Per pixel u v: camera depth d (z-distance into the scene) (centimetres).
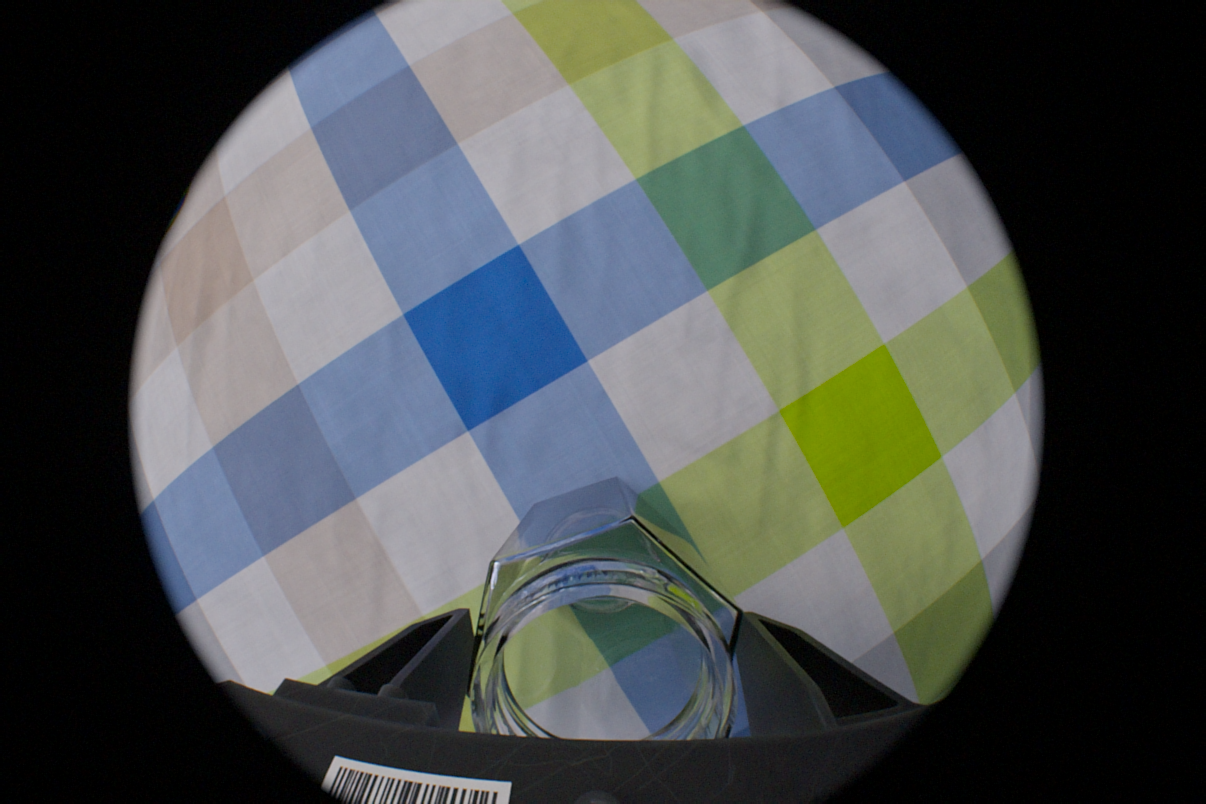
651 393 18.4
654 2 18.9
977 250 18.1
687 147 18.6
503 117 18.9
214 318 19.0
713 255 18.5
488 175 18.8
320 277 18.9
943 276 18.2
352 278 18.9
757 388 18.3
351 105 19.1
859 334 18.2
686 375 18.4
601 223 18.6
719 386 18.3
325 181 19.0
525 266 18.7
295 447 18.7
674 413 18.3
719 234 18.5
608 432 18.4
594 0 19.0
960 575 17.8
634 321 18.5
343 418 18.7
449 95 19.0
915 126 18.4
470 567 18.4
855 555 18.0
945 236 18.2
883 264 18.3
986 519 17.8
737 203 18.5
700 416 18.3
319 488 18.6
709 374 18.3
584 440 18.4
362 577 18.5
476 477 18.5
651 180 18.6
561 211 18.7
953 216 18.2
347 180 19.0
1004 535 17.7
